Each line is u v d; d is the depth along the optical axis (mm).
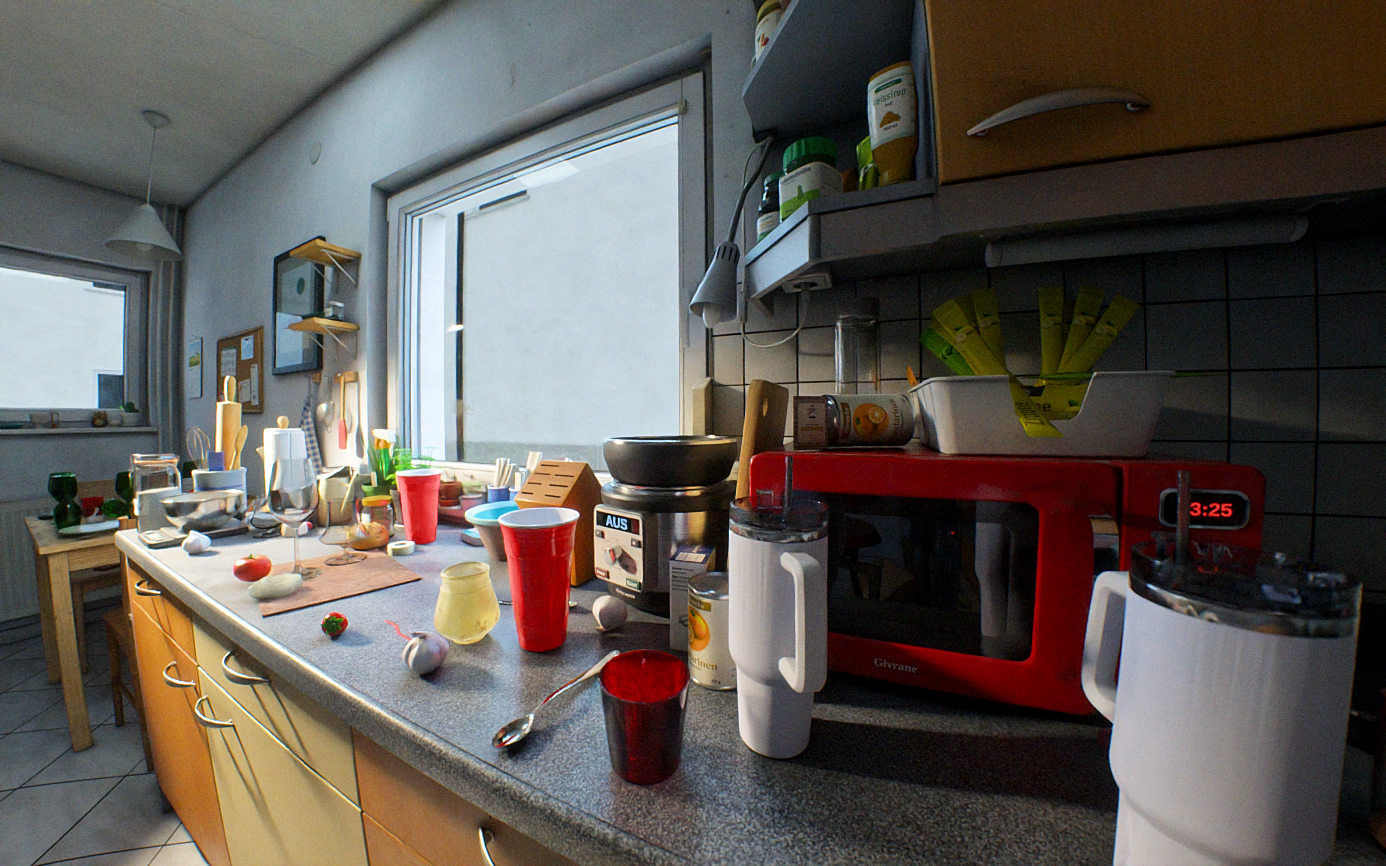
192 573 743
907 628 432
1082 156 363
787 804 308
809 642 297
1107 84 351
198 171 2005
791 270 543
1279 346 496
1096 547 329
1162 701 194
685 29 879
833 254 486
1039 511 380
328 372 1529
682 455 617
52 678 1475
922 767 336
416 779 409
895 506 436
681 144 945
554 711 419
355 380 1432
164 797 1012
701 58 924
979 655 402
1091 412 385
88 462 2032
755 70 618
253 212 1864
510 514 575
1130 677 215
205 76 1410
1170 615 194
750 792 321
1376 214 401
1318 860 155
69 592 1187
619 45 953
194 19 1173
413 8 1248
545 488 743
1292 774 157
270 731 579
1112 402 376
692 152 931
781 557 338
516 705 427
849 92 650
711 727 397
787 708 349
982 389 423
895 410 544
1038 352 627
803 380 786
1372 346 453
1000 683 391
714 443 638
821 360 771
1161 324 557
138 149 1765
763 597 345
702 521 630
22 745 1159
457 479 1284
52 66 1247
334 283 1507
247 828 667
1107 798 286
